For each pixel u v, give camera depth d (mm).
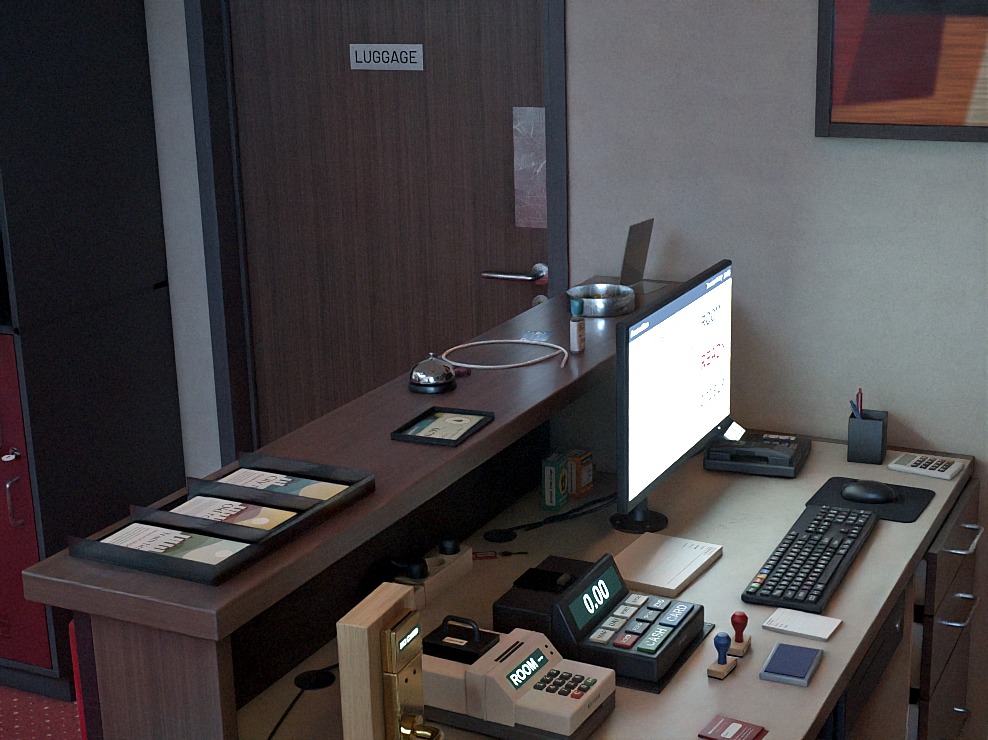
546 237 3605
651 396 2619
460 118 3626
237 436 4076
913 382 3206
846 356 3257
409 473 2225
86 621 1916
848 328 3239
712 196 3299
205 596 1828
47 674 3829
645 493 2644
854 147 3135
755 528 2835
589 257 3468
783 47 3148
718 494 3010
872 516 2832
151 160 3926
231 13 3840
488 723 2114
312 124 3817
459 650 2191
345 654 1868
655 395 2636
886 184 3125
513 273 3607
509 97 3555
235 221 3972
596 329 2997
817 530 2762
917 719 2905
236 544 1962
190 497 2154
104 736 1955
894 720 2910
